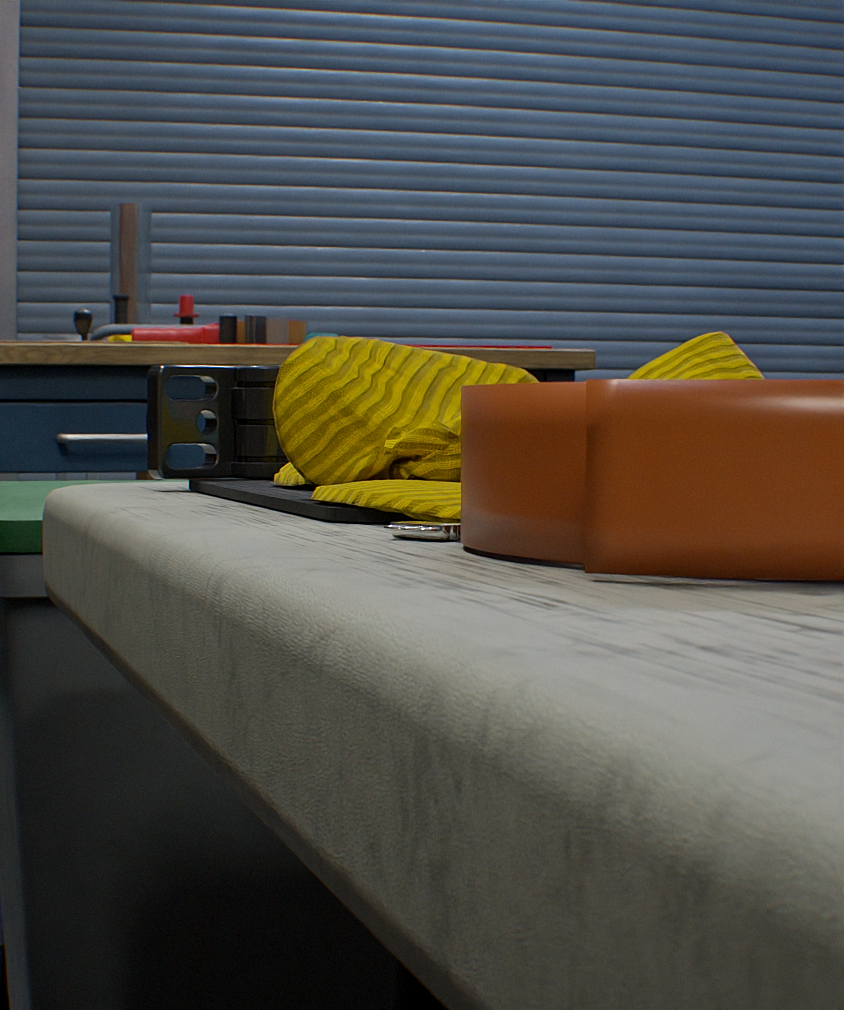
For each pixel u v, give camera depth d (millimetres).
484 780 190
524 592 282
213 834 947
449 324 6083
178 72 5793
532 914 176
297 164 5915
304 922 964
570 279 6195
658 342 6299
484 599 271
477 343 6112
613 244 6233
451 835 201
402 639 232
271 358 2218
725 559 292
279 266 5914
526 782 178
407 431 513
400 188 6016
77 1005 934
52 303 5718
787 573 290
